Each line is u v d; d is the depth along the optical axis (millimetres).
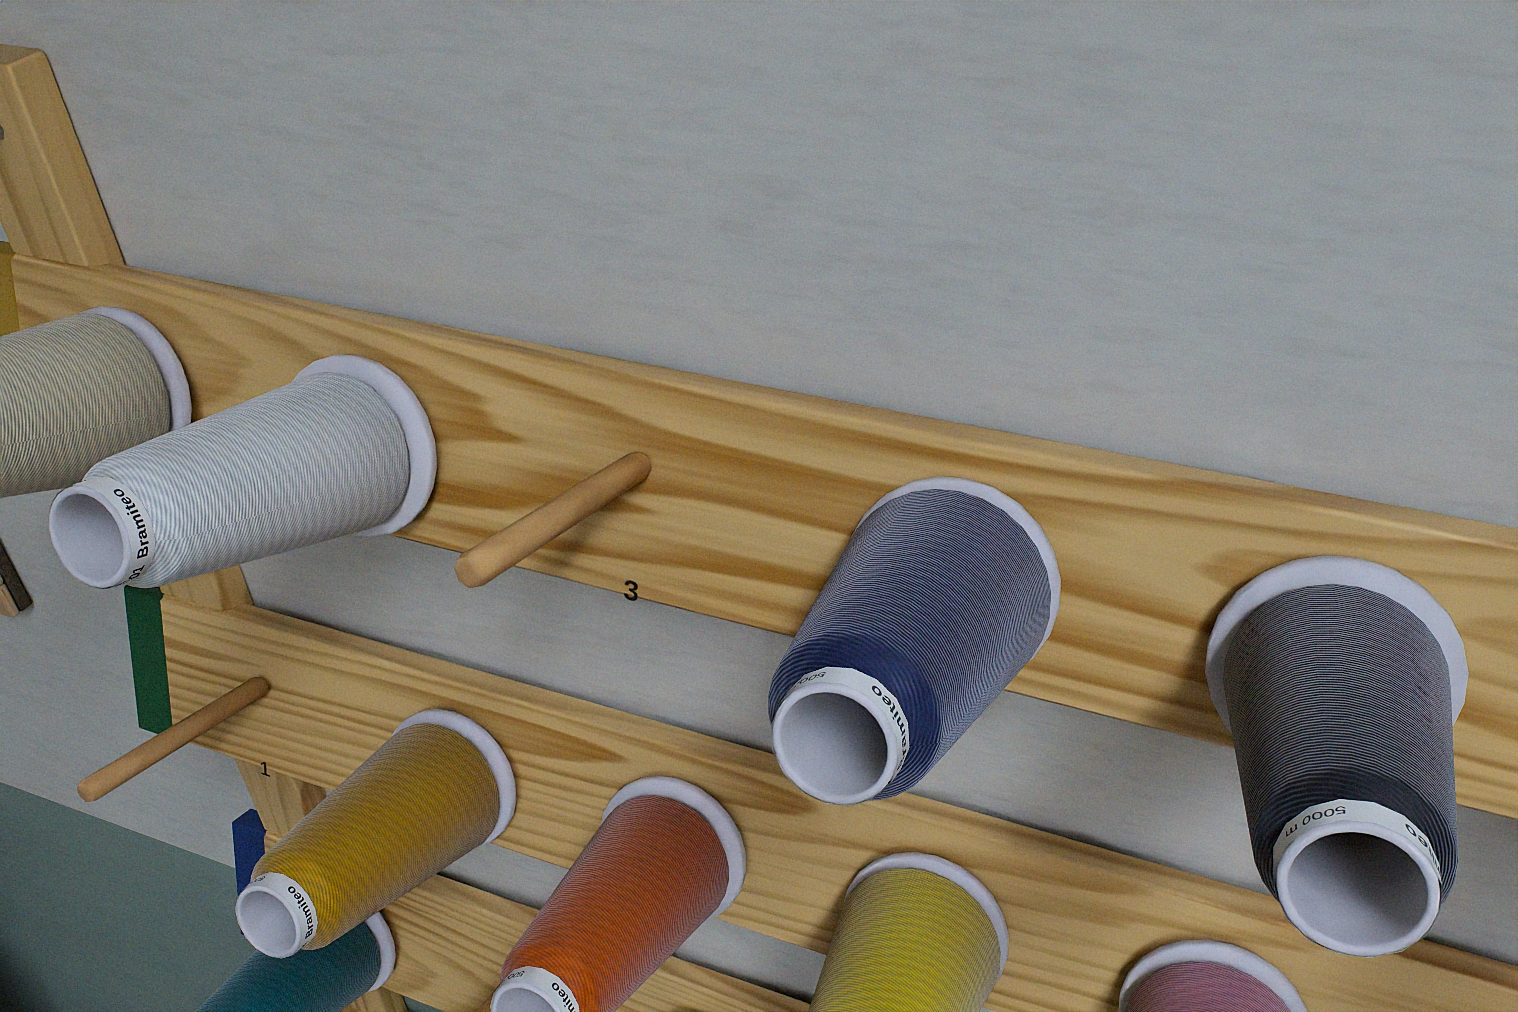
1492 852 423
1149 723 386
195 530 359
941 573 322
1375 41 296
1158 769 458
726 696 526
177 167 465
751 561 419
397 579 564
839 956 447
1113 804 478
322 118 426
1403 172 310
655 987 646
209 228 478
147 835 836
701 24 356
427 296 456
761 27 350
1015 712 469
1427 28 290
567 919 446
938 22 331
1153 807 471
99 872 907
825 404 400
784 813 515
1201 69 313
